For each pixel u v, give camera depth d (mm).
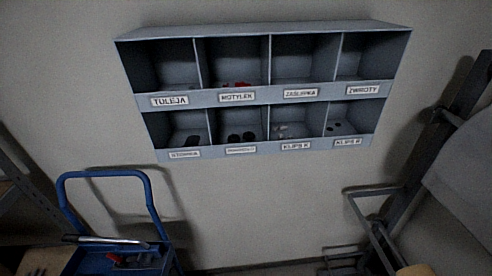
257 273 1357
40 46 518
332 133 658
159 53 553
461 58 648
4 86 564
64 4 474
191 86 557
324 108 542
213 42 551
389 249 1386
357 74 636
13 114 613
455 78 689
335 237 1240
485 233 807
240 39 553
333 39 462
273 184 909
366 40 578
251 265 1334
